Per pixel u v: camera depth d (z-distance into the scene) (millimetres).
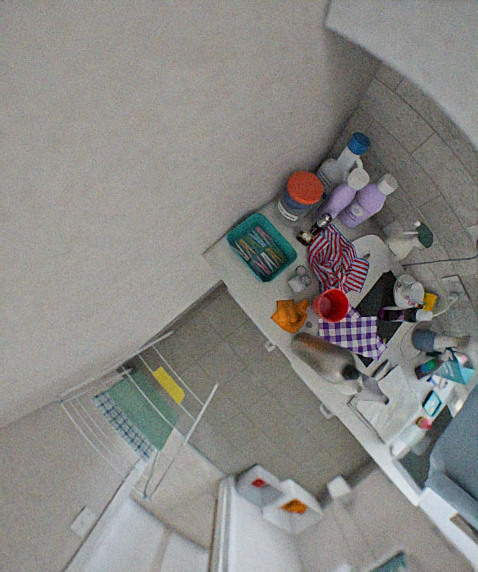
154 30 77
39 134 90
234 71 154
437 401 580
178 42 95
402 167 412
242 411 1464
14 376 294
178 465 1407
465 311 460
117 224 262
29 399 450
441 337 491
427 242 402
